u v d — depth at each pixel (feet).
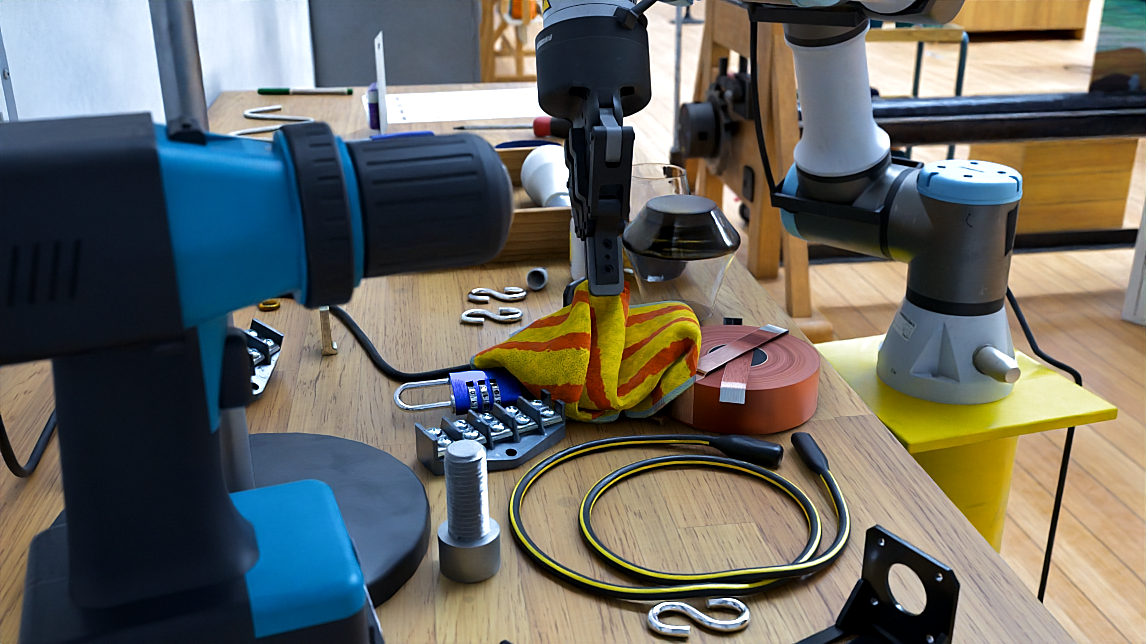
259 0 7.517
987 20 27.439
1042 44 27.503
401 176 1.155
